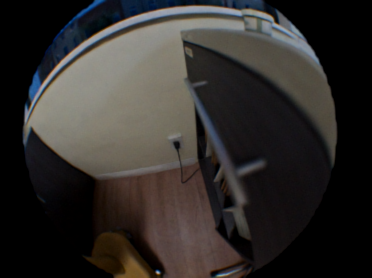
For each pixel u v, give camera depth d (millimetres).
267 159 73
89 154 607
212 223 612
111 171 838
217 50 103
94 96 343
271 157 67
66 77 244
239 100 97
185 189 804
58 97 281
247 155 104
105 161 700
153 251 515
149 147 652
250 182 103
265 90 60
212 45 109
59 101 296
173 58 309
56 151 515
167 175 899
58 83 242
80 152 575
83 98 333
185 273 367
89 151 584
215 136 99
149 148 660
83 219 538
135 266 287
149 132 552
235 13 182
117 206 762
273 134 62
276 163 62
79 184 673
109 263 221
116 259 298
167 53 293
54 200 345
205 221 630
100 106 382
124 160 725
